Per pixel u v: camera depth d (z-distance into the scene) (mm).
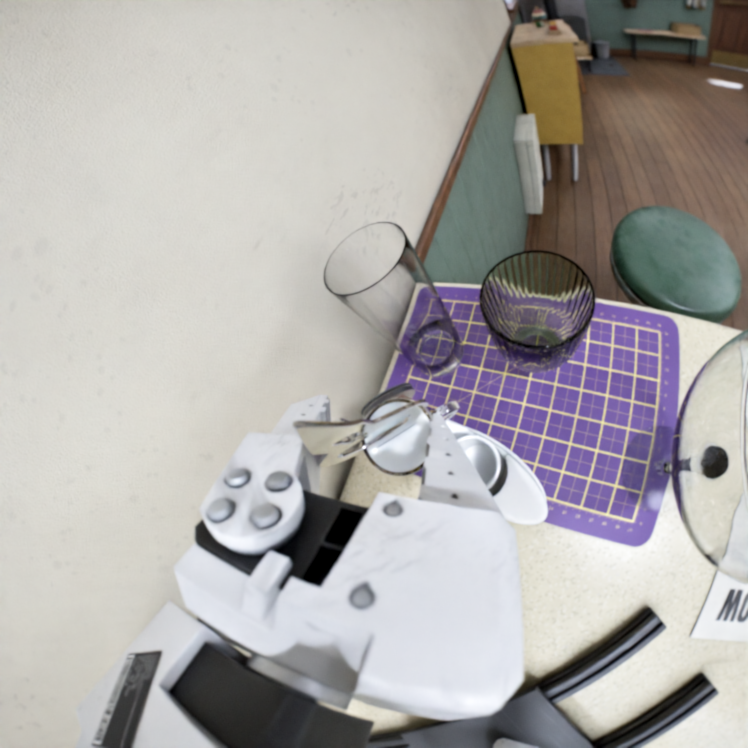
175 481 148
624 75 1226
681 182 832
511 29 780
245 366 184
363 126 213
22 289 57
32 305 64
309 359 235
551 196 1291
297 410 109
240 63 102
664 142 920
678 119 851
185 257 131
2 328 51
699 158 752
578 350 219
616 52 1311
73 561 80
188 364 148
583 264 1085
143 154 88
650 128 996
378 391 335
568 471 192
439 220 357
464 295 302
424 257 340
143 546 126
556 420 212
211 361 161
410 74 242
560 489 190
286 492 51
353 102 193
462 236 463
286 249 190
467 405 258
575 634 133
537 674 129
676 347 167
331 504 58
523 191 978
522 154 805
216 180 130
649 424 166
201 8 56
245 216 155
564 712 94
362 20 152
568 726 75
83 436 95
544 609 157
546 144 1105
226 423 178
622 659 90
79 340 90
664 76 939
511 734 91
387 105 229
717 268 286
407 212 308
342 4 125
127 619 103
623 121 1141
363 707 173
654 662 79
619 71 1272
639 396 177
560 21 585
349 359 279
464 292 303
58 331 79
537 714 94
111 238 92
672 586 105
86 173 67
